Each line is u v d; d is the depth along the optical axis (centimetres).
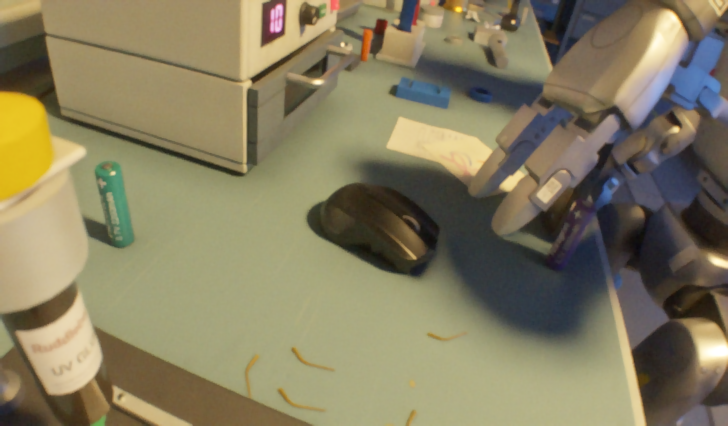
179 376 23.3
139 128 41.7
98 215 34.0
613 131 25.2
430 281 33.6
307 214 38.1
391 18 103.0
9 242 9.2
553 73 30.1
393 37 73.8
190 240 33.4
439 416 24.8
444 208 41.9
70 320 12.4
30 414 20.0
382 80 67.7
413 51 74.1
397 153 49.4
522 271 36.1
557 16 430.0
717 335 42.9
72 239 10.9
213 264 31.7
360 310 30.3
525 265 36.8
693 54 448.3
